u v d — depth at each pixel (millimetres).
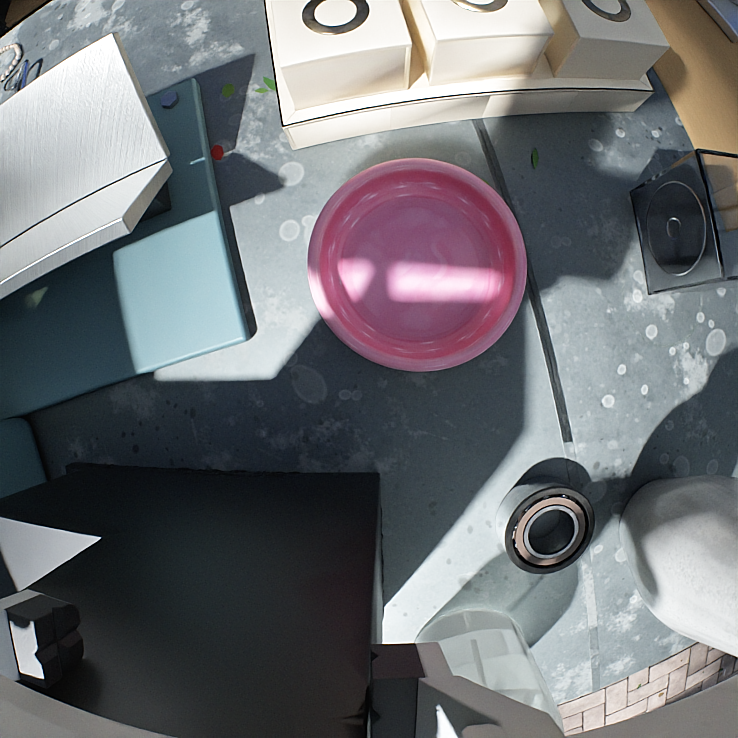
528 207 247
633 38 168
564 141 244
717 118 240
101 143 177
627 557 227
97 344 240
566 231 247
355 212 235
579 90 212
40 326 240
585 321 250
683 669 1215
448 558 259
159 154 192
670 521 189
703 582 152
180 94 231
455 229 239
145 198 164
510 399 253
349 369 253
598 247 248
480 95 214
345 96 210
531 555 235
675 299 249
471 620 243
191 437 255
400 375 253
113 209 154
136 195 158
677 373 252
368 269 241
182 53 240
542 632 262
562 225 247
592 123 243
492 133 244
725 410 253
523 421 254
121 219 142
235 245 249
